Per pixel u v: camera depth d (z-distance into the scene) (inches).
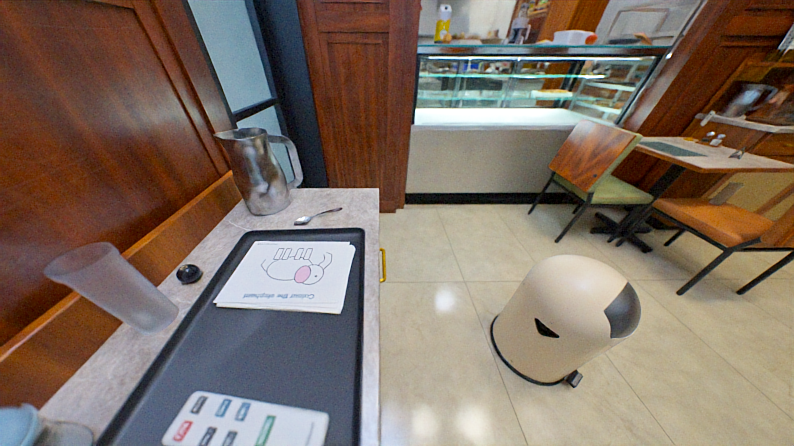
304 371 11.17
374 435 9.45
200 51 20.83
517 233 74.03
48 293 11.43
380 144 66.97
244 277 15.45
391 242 70.22
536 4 321.63
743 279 58.93
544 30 128.28
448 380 40.28
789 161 57.80
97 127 13.46
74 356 11.20
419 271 60.76
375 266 17.08
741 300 53.81
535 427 35.20
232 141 17.86
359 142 66.50
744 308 52.09
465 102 183.39
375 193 26.22
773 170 47.25
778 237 41.04
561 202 89.99
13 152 10.36
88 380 11.02
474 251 67.09
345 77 55.95
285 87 55.10
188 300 14.65
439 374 41.04
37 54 11.10
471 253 66.40
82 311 11.51
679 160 50.73
